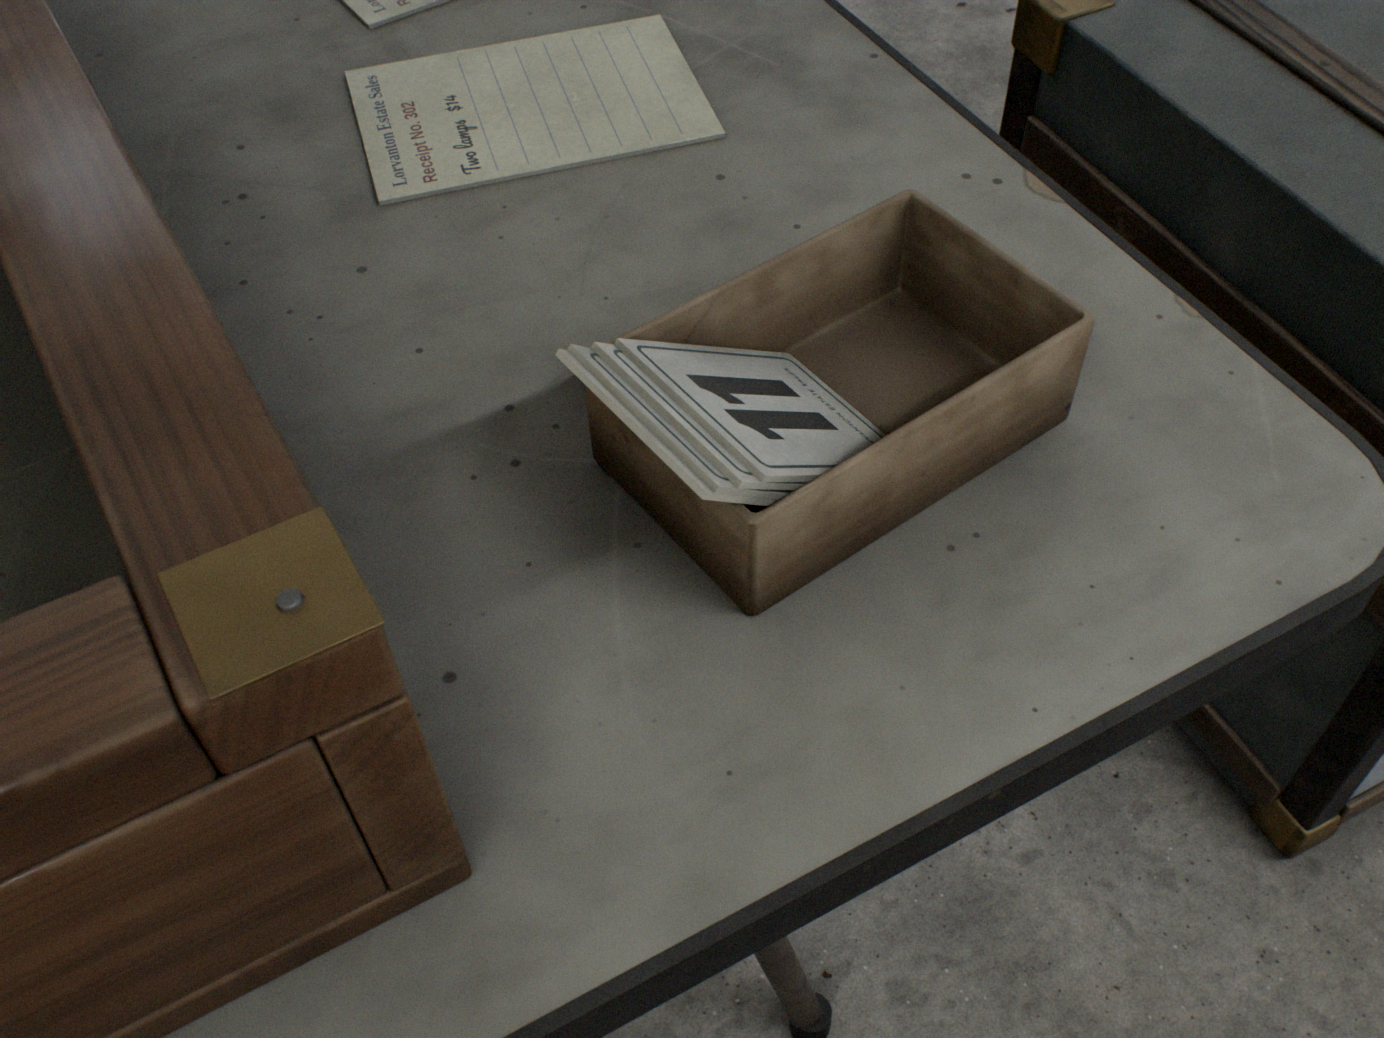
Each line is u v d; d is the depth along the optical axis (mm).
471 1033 285
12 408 382
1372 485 376
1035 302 377
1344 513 370
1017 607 352
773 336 401
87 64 521
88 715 216
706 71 511
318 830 260
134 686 220
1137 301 425
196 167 478
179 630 227
